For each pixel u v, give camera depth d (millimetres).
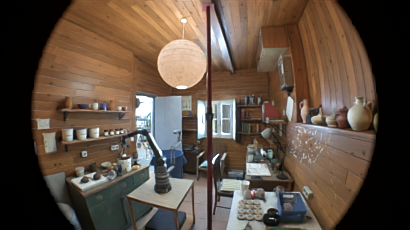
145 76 2817
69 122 1169
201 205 1978
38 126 784
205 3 1054
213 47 2169
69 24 993
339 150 592
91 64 1429
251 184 1473
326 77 926
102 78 1618
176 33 1730
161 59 1214
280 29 1453
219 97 3440
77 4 800
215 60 2731
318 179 797
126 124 2066
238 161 3248
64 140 1013
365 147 368
